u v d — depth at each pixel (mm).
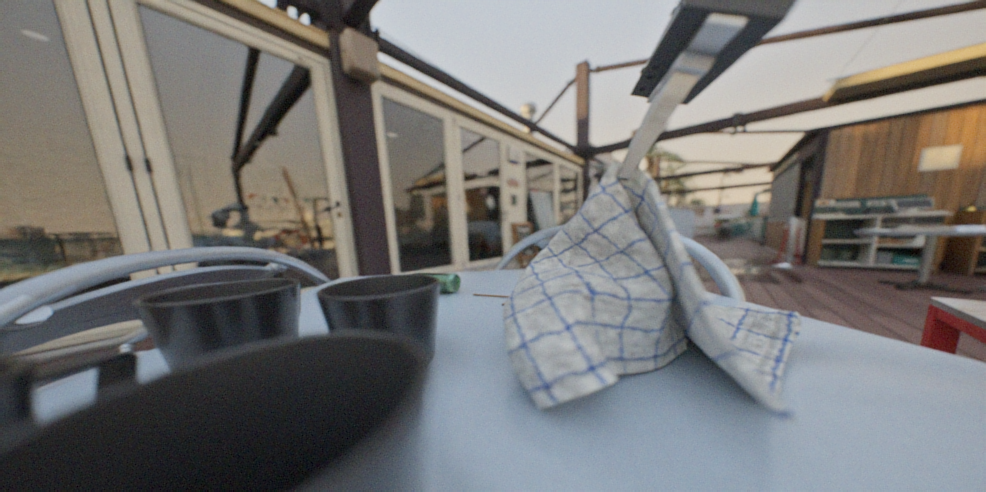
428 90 2330
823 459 118
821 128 3691
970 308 360
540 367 152
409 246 8051
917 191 3298
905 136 3293
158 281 319
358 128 1845
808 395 162
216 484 85
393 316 172
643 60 4294
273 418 97
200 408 84
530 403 161
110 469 66
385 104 2499
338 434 105
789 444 126
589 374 142
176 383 80
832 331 255
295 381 101
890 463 115
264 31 1508
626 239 201
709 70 179
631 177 209
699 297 139
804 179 4483
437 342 253
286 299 207
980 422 137
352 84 1797
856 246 3648
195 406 83
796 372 187
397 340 98
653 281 192
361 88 1844
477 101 2901
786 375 183
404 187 7810
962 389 164
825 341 234
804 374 184
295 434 101
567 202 5414
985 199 3027
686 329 211
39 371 105
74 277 237
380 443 50
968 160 3057
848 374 183
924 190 3266
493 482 111
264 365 97
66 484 59
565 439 133
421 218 8333
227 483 87
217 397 87
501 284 513
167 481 75
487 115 2937
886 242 3261
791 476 111
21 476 54
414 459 62
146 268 295
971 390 162
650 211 204
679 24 148
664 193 11854
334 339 106
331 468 105
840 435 131
